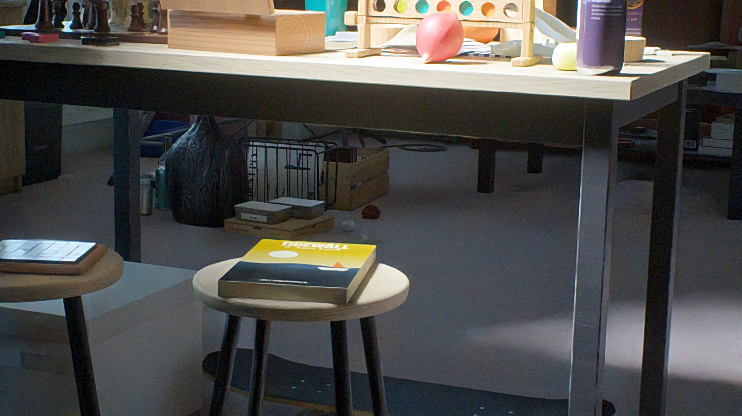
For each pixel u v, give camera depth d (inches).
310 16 82.30
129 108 84.41
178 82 82.68
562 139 73.56
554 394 112.07
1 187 192.71
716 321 135.57
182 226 175.14
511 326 132.07
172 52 80.89
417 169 224.71
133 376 97.29
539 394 111.98
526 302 141.17
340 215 184.67
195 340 105.01
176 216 175.73
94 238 166.69
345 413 71.02
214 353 104.82
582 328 74.55
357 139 257.97
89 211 183.23
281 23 79.81
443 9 79.57
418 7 80.07
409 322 132.58
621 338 128.93
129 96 84.27
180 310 102.47
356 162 187.72
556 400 98.69
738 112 185.14
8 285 71.08
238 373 102.50
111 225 174.64
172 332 101.70
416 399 99.31
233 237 169.24
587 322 74.38
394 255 161.36
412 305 138.91
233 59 79.19
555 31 85.46
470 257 161.31
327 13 97.17
